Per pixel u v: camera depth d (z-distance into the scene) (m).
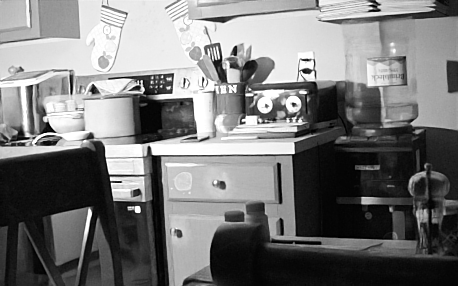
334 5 2.426
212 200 2.341
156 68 3.109
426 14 2.381
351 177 2.384
